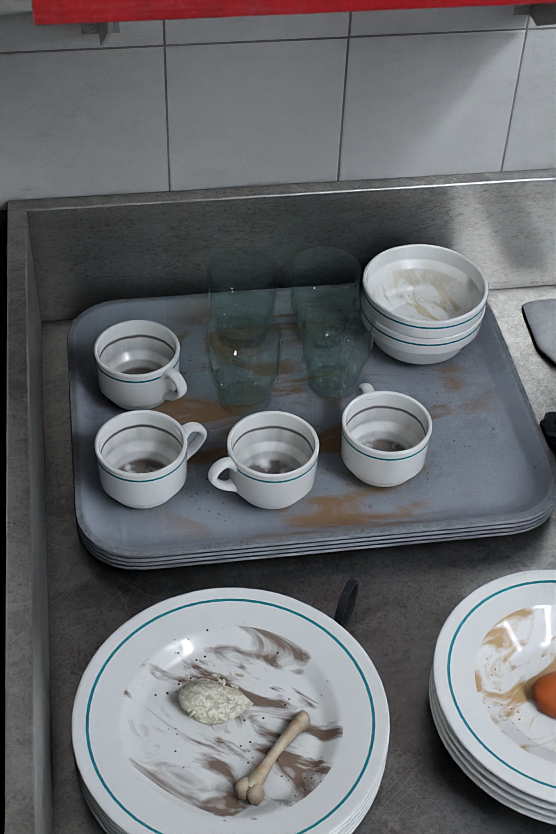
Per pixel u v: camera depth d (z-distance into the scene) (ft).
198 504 3.957
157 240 4.482
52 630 3.698
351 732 3.306
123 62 4.069
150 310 4.569
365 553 3.934
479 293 4.394
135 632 3.496
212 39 4.057
